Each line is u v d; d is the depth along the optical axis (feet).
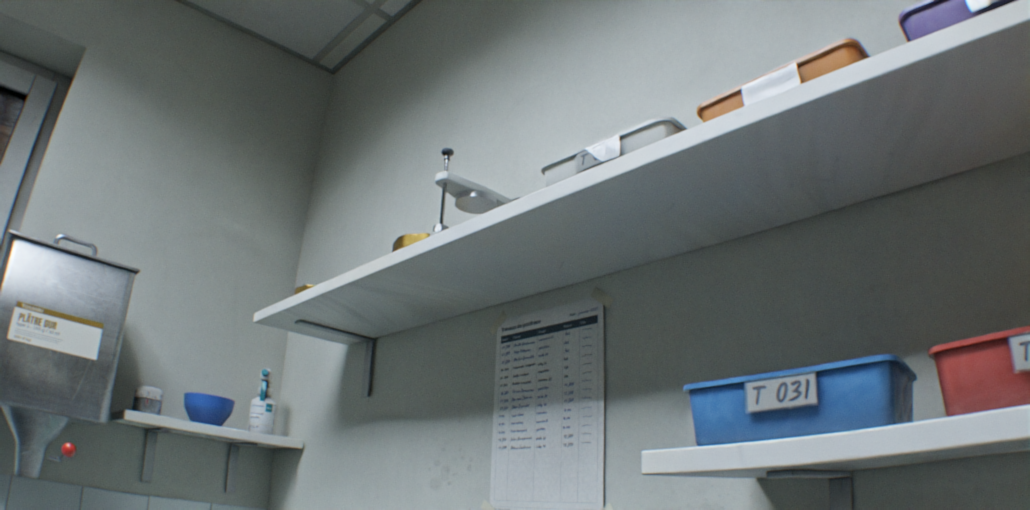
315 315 3.700
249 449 4.722
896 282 1.917
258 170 5.362
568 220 2.336
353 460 3.973
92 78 4.415
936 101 1.485
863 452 1.230
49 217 4.002
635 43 3.155
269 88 5.612
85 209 4.213
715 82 2.714
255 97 5.487
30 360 3.139
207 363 4.657
